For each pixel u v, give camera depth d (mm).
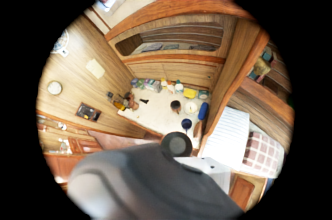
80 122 476
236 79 185
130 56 585
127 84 860
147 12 153
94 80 510
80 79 404
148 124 671
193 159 114
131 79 889
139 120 713
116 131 886
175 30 479
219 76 446
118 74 707
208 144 503
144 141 1498
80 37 277
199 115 552
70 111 387
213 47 386
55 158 464
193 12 108
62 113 332
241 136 419
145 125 675
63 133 975
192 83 657
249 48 110
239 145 403
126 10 173
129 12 181
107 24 284
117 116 854
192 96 618
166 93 756
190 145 222
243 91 483
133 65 704
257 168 302
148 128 656
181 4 101
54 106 273
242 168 397
